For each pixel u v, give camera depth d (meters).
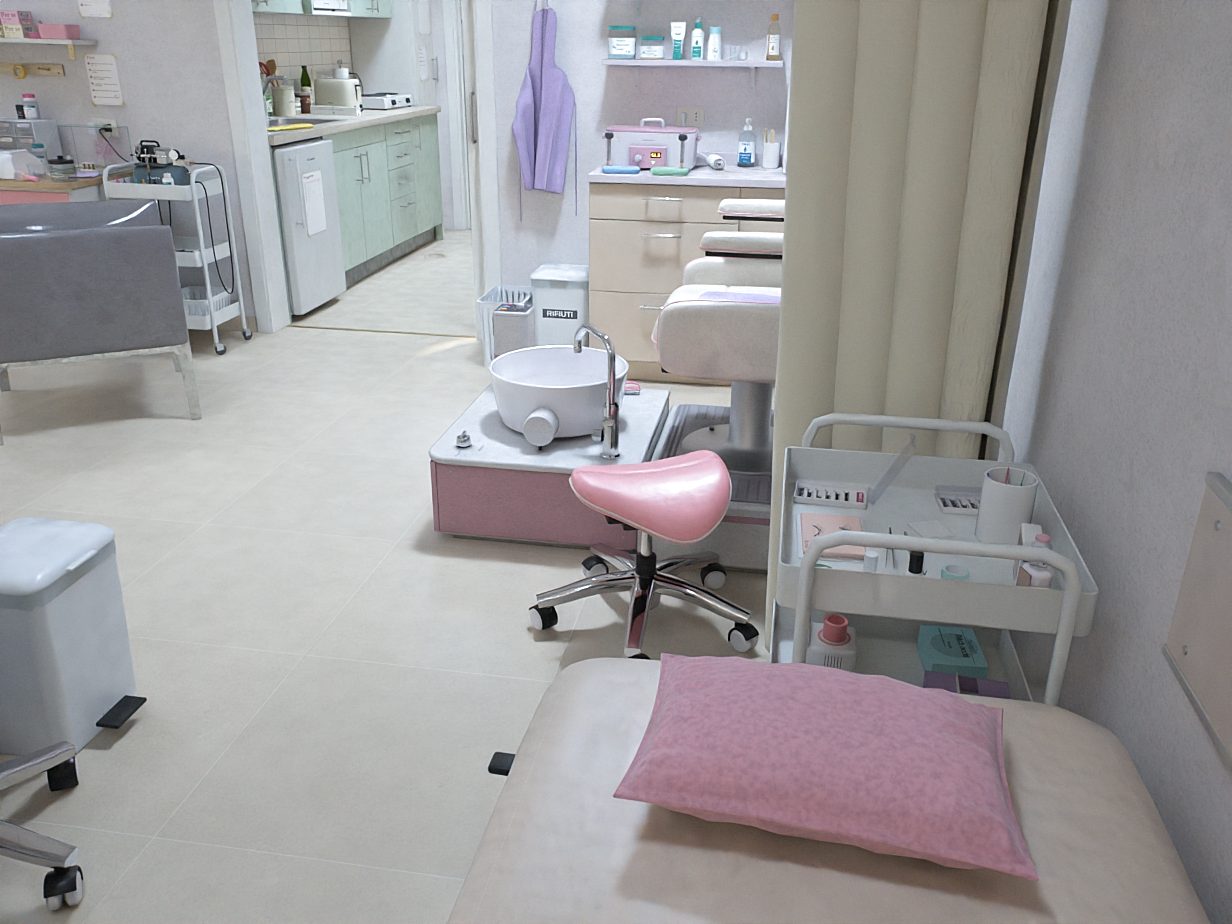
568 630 2.538
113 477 3.382
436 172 7.096
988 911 0.870
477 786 2.011
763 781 0.905
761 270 3.127
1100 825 0.969
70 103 4.762
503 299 4.726
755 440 3.002
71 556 2.019
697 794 0.912
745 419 2.980
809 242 1.720
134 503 3.199
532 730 1.097
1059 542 1.414
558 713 1.116
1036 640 1.660
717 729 0.943
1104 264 1.456
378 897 1.754
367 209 6.004
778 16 4.037
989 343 1.684
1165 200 1.239
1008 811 0.908
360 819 1.926
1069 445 1.556
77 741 2.089
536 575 2.795
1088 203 1.560
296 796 1.983
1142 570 1.217
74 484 3.328
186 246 4.794
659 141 4.085
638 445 2.960
